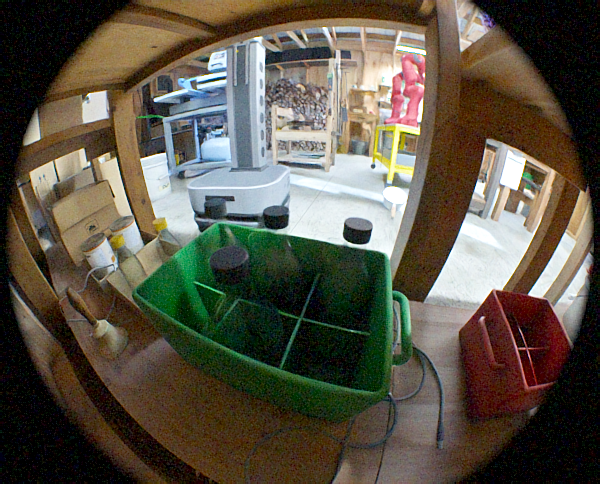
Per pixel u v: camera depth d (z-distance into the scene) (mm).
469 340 245
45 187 458
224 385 237
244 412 204
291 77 3483
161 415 170
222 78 1263
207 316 326
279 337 278
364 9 167
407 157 1483
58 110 228
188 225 984
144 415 160
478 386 167
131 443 160
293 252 301
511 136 177
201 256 294
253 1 166
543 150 149
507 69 83
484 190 1878
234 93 722
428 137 241
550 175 705
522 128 157
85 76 183
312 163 2443
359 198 1346
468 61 127
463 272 662
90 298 326
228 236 330
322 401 130
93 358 204
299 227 968
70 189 618
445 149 224
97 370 189
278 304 378
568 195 151
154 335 291
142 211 619
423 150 268
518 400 86
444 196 301
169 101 1503
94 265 355
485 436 107
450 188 289
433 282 399
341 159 2840
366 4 160
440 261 368
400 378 242
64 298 295
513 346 135
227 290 384
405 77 1126
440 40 135
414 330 319
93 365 193
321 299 337
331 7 180
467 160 251
